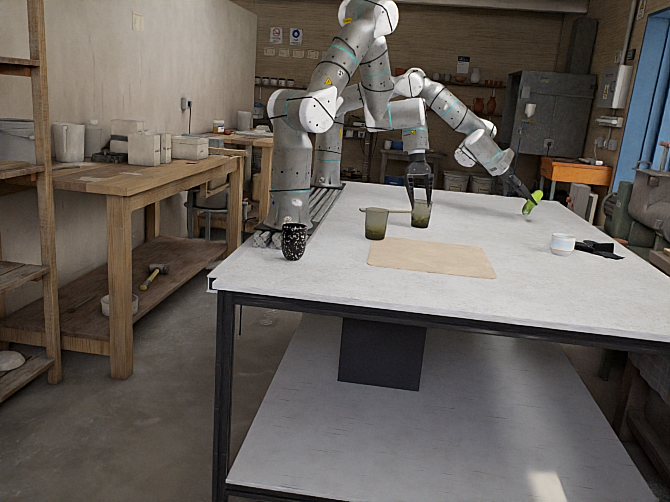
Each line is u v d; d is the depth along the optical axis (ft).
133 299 9.120
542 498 5.243
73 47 9.734
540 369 7.840
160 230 14.073
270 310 11.178
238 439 7.031
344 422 6.196
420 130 7.032
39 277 7.487
